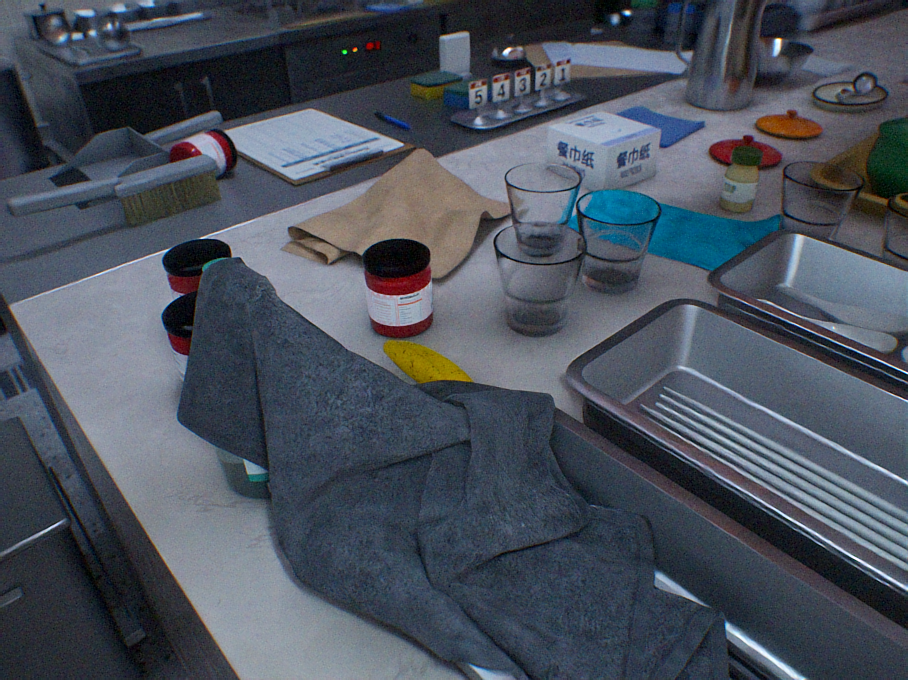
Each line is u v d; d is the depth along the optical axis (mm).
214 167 921
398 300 635
